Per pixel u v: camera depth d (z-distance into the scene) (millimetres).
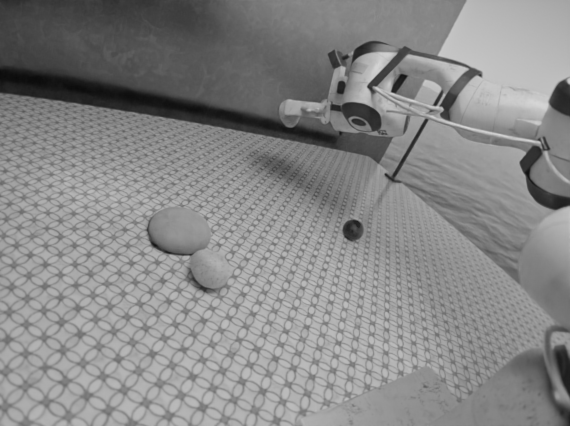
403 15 1412
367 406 471
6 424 293
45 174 644
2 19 825
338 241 875
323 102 844
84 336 415
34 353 368
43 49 927
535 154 500
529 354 325
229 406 417
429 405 511
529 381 297
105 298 476
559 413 264
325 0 1230
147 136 954
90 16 936
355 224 884
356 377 532
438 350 661
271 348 520
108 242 568
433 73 646
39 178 626
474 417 337
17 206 544
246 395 439
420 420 480
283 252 744
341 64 805
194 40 1122
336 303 669
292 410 445
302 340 557
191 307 527
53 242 517
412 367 596
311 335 574
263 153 1179
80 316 436
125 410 362
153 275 550
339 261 799
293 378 489
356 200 1149
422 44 1554
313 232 864
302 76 1391
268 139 1321
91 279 492
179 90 1205
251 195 900
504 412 305
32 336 383
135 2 970
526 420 285
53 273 471
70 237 541
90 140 818
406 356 614
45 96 1008
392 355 604
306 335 570
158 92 1175
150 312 489
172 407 388
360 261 835
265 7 1155
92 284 486
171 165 870
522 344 794
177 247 597
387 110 695
